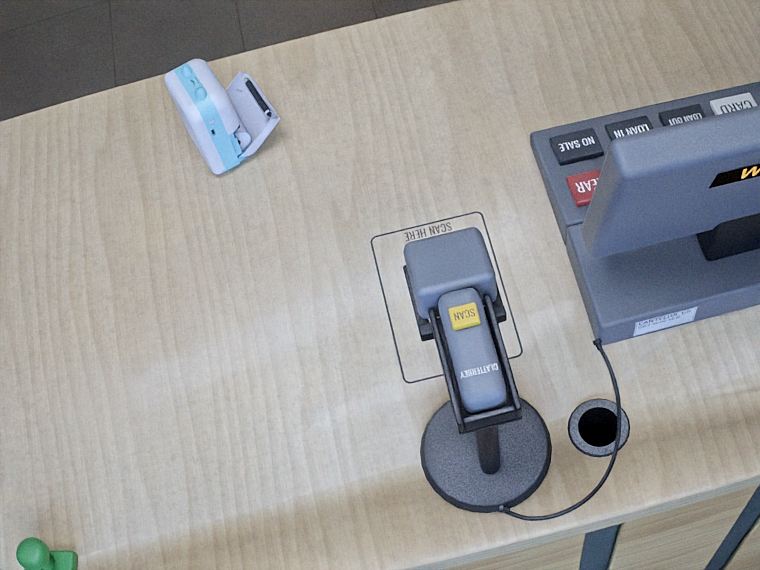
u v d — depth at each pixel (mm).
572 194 1072
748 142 762
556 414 1027
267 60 1260
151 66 2518
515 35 1231
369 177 1170
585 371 1042
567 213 1067
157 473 1052
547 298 1081
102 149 1235
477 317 810
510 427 1008
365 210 1153
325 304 1110
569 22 1231
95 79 2526
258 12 2549
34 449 1079
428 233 1131
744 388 1012
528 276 1095
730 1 1219
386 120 1200
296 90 1235
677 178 787
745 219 957
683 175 783
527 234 1116
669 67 1186
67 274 1166
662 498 977
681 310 1012
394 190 1159
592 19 1229
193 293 1135
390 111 1205
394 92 1216
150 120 1244
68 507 1047
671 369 1031
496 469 983
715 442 993
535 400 1036
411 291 887
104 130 1247
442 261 847
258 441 1054
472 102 1197
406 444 1034
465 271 836
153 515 1033
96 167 1225
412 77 1222
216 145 1143
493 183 1148
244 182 1188
